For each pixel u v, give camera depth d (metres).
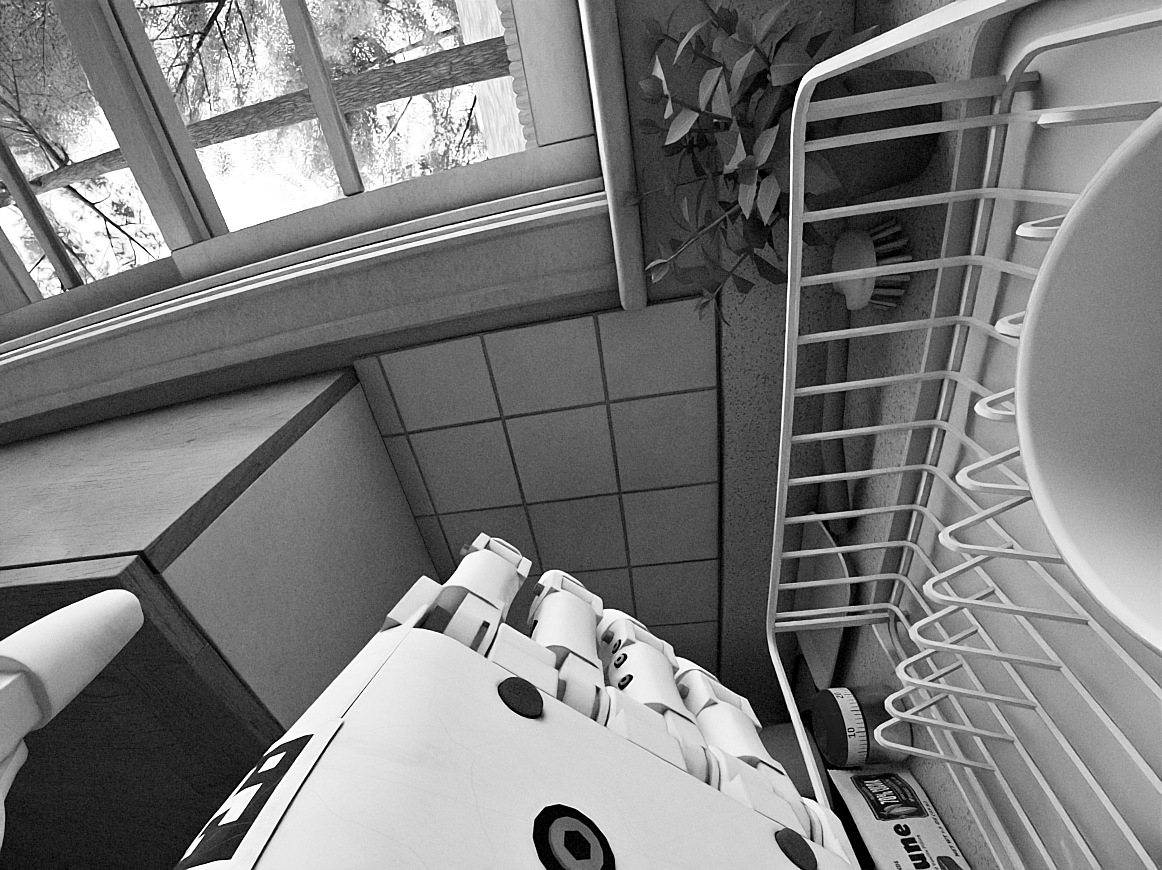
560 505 0.570
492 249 0.424
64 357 0.516
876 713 0.371
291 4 0.398
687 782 0.061
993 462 0.182
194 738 0.332
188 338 0.491
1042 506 0.090
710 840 0.052
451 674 0.055
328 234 0.503
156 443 0.425
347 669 0.057
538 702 0.058
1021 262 0.206
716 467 0.525
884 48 0.126
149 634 0.267
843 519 0.431
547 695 0.062
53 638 0.074
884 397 0.358
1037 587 0.221
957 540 0.267
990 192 0.199
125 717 0.334
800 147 0.202
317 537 0.413
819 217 0.217
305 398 0.435
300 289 0.457
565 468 0.543
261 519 0.351
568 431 0.517
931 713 0.300
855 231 0.310
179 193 0.501
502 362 0.482
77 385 0.531
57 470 0.430
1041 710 0.207
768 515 0.538
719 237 0.395
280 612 0.359
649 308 0.441
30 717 0.068
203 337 0.489
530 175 0.458
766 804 0.066
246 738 0.323
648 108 0.353
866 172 0.264
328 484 0.437
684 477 0.535
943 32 0.105
